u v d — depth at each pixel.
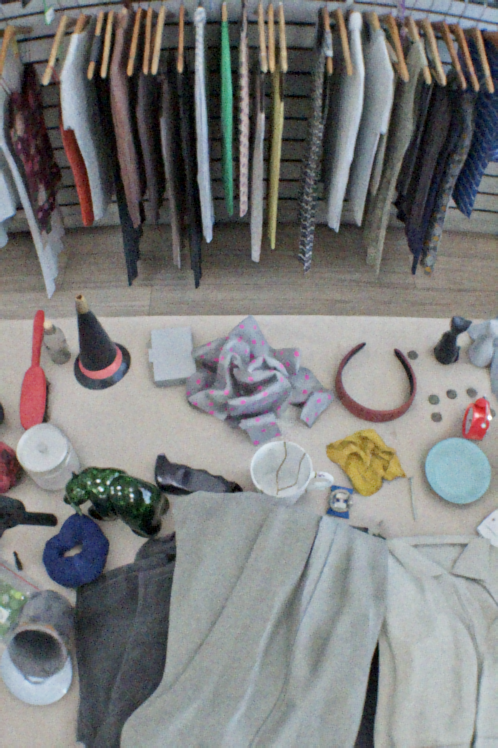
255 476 0.882
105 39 1.423
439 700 0.573
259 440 0.956
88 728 0.656
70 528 0.844
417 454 0.950
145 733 0.543
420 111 1.473
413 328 1.085
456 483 0.918
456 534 0.877
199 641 0.622
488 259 2.318
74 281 2.225
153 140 1.622
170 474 0.901
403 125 1.506
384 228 1.840
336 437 0.967
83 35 1.329
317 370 1.034
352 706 0.567
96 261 2.279
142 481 0.835
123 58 1.334
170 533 0.847
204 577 0.639
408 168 1.659
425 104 1.450
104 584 0.813
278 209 2.327
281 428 0.975
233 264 2.267
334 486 0.917
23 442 0.883
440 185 1.784
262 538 0.648
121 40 1.289
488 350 1.007
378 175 1.677
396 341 1.068
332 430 0.974
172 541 0.836
